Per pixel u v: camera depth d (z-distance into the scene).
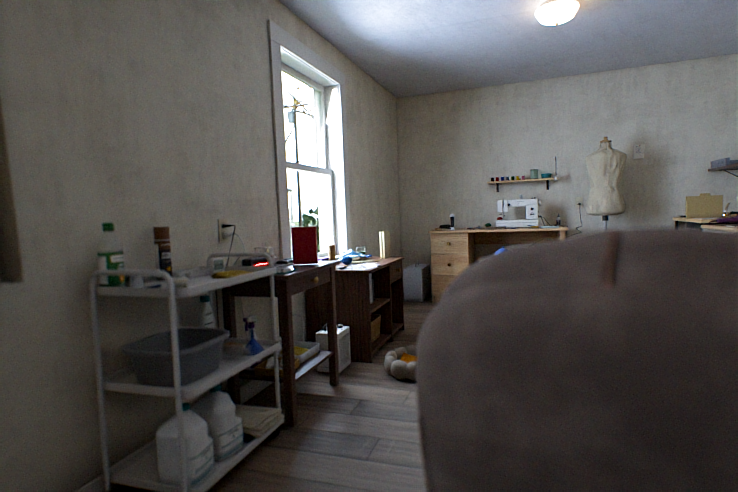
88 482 1.573
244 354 1.808
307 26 3.163
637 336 0.623
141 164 1.793
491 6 2.998
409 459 1.791
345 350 2.842
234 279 1.658
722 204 3.979
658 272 0.654
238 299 2.374
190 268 2.016
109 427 1.649
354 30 3.294
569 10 2.919
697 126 4.371
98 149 1.617
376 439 1.956
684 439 0.624
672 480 0.647
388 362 2.677
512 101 4.877
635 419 0.645
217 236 2.220
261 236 2.585
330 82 3.578
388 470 1.721
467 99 5.024
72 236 1.522
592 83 4.621
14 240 1.255
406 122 5.265
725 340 0.580
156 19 1.879
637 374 0.629
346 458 1.815
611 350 0.639
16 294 1.359
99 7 1.633
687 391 0.606
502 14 3.126
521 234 4.883
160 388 1.481
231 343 1.974
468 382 0.756
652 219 4.551
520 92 4.844
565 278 0.709
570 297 0.675
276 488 1.637
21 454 1.371
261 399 2.429
